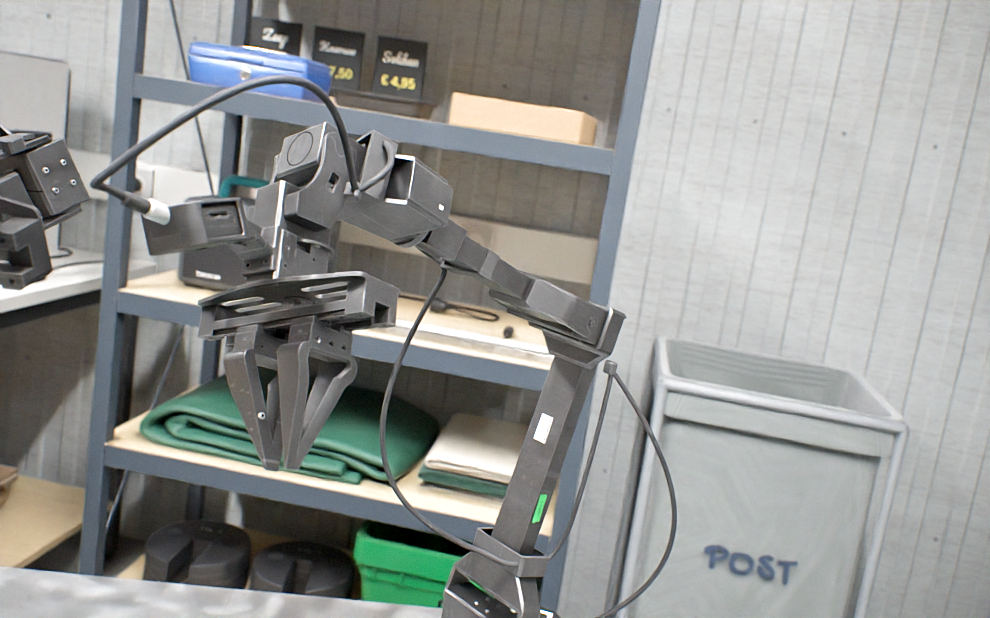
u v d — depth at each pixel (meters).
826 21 2.058
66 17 2.337
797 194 2.115
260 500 2.453
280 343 0.611
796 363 2.067
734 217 2.150
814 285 2.144
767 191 2.126
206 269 1.909
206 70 1.839
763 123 2.106
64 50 2.351
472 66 2.197
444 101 2.214
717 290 2.181
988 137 2.039
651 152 2.159
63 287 1.966
